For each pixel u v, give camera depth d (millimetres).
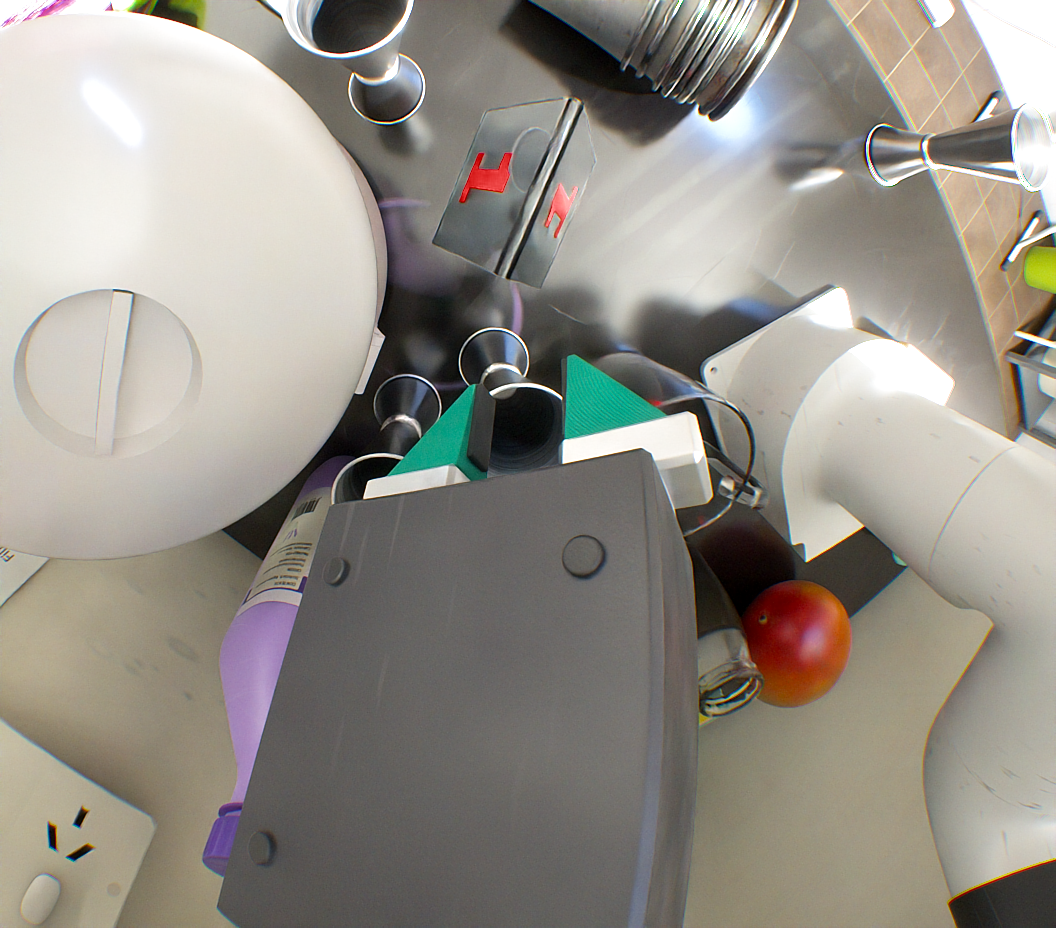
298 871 53
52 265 89
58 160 81
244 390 138
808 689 271
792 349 232
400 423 249
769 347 251
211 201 106
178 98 92
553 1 177
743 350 269
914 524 141
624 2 154
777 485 235
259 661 164
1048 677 64
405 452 201
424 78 230
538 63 222
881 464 165
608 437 90
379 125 242
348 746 64
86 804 136
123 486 130
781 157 224
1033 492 89
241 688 161
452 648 65
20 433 103
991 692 87
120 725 198
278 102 109
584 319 277
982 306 968
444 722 58
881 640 331
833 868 216
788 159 224
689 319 271
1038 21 427
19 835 106
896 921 142
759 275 255
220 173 105
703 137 227
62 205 85
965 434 129
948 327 246
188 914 141
